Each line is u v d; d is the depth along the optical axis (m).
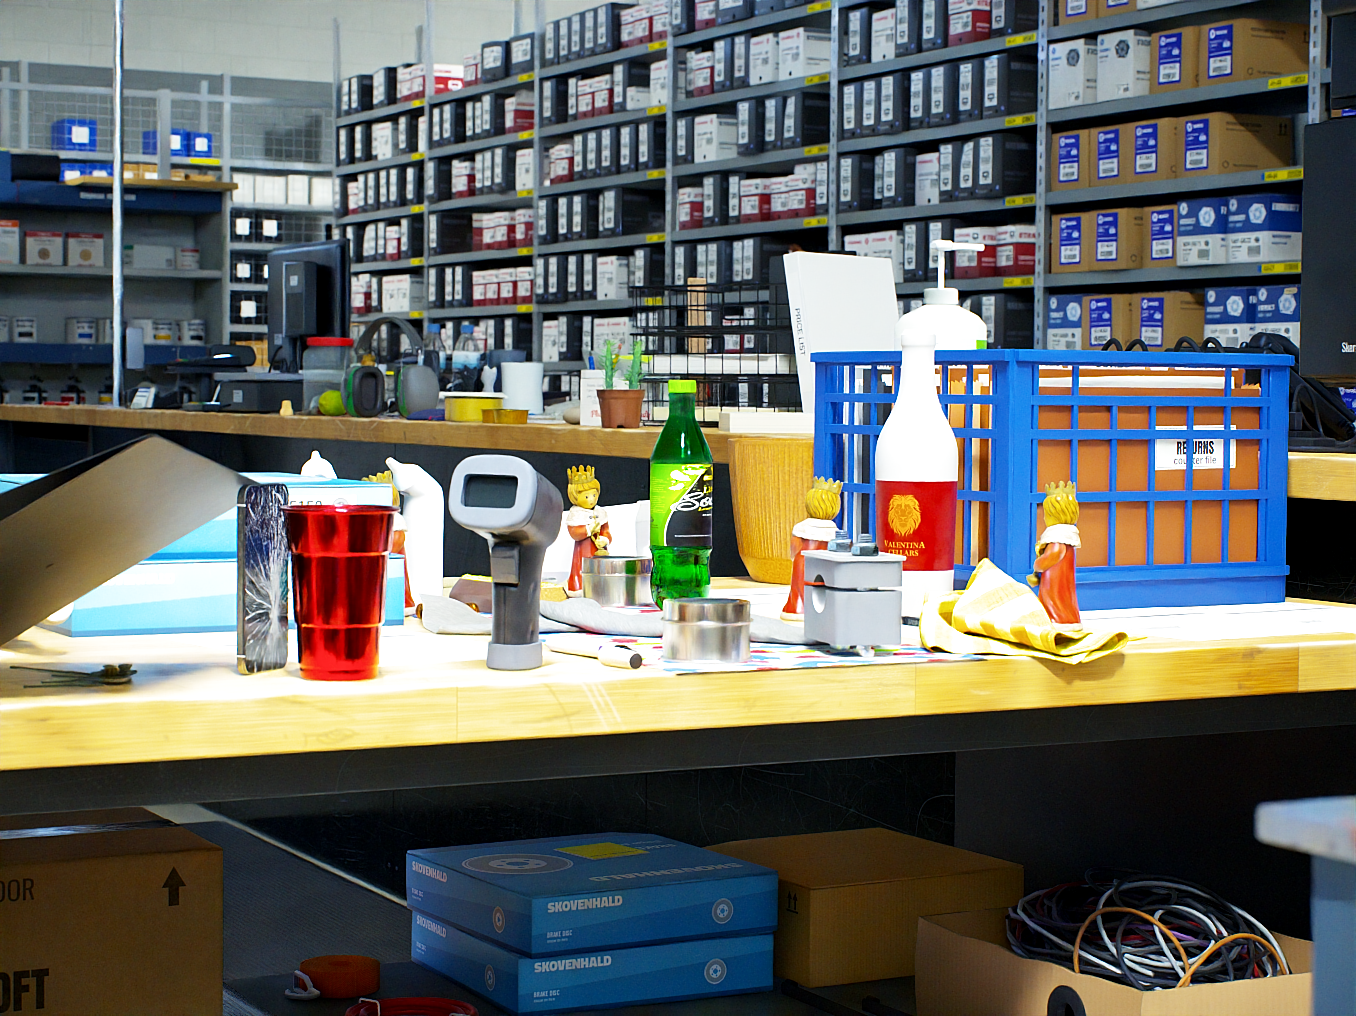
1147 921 2.520
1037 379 2.632
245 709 1.886
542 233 10.461
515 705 1.987
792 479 2.961
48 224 11.913
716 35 9.207
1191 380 2.770
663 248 9.720
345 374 5.454
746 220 9.046
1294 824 0.890
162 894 2.485
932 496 2.558
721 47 9.164
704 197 9.321
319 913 5.040
